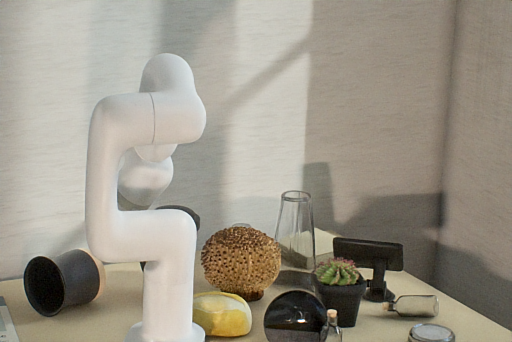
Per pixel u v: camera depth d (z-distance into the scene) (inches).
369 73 128.53
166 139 91.52
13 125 113.21
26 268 108.94
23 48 111.92
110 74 116.14
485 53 128.65
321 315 103.11
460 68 131.81
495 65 127.69
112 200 92.22
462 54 131.35
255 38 121.84
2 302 110.13
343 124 128.61
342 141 129.05
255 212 126.51
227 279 110.54
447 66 132.58
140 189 100.28
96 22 114.34
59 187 116.59
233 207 125.25
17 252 116.29
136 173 99.68
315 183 128.83
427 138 133.67
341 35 126.00
